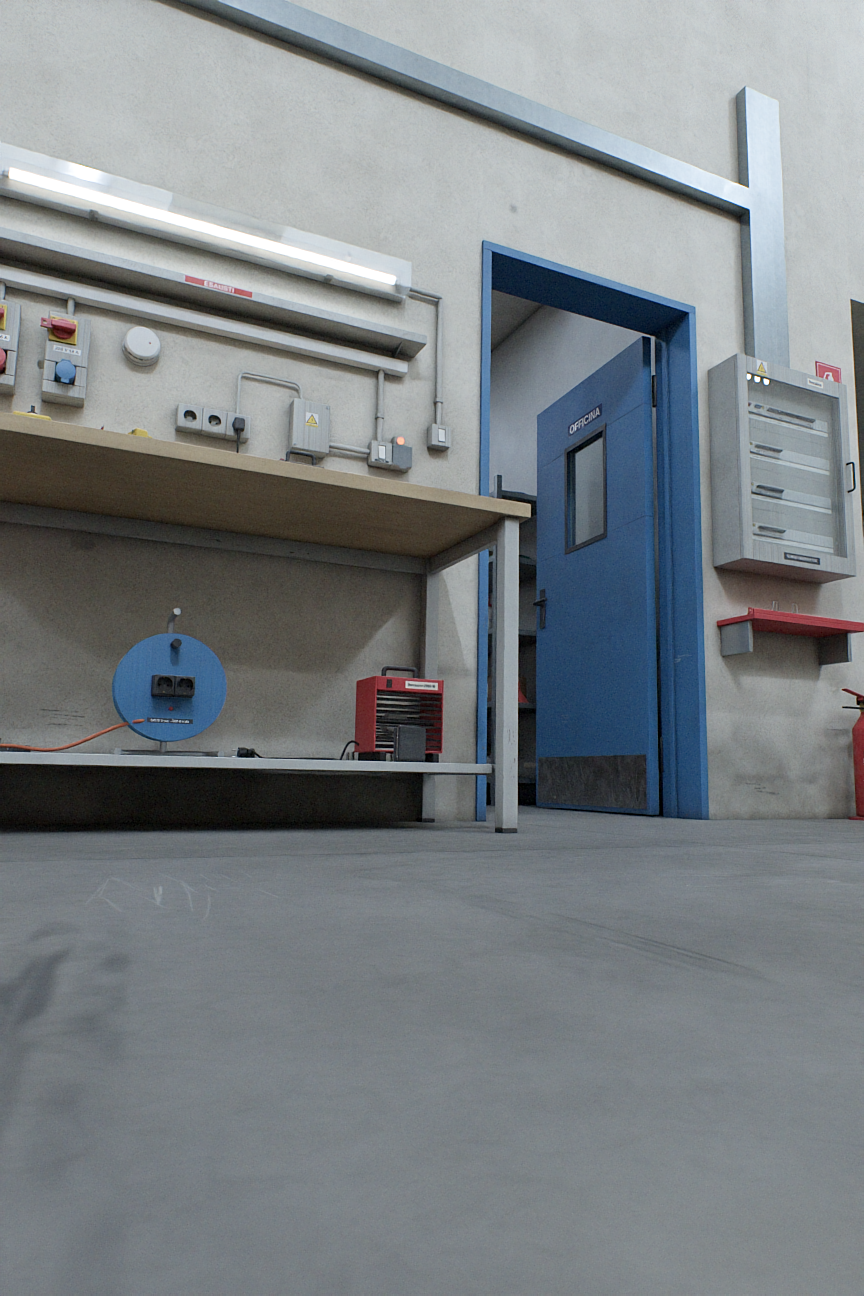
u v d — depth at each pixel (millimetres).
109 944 712
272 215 2814
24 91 2523
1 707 2301
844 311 3997
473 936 777
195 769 2497
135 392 2555
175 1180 302
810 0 4172
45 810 2316
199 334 2660
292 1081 402
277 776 2597
